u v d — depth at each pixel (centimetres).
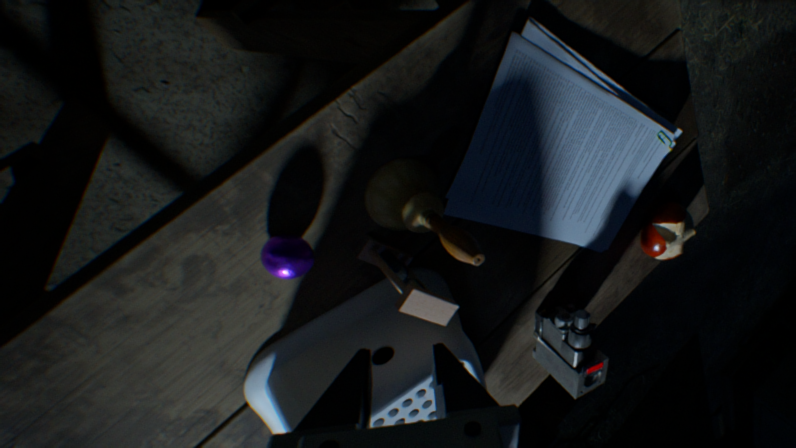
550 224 67.9
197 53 97.6
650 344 286.9
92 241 100.5
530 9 52.3
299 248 44.7
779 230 332.9
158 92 96.5
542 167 62.0
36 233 65.0
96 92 90.9
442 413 22.2
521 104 55.8
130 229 103.7
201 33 96.6
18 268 59.8
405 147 50.5
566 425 266.6
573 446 283.6
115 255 39.6
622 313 250.1
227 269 44.9
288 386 49.2
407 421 51.0
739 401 411.3
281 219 45.9
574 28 57.0
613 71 64.0
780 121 263.8
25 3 80.8
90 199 97.3
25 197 66.7
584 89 60.1
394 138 49.3
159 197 104.4
